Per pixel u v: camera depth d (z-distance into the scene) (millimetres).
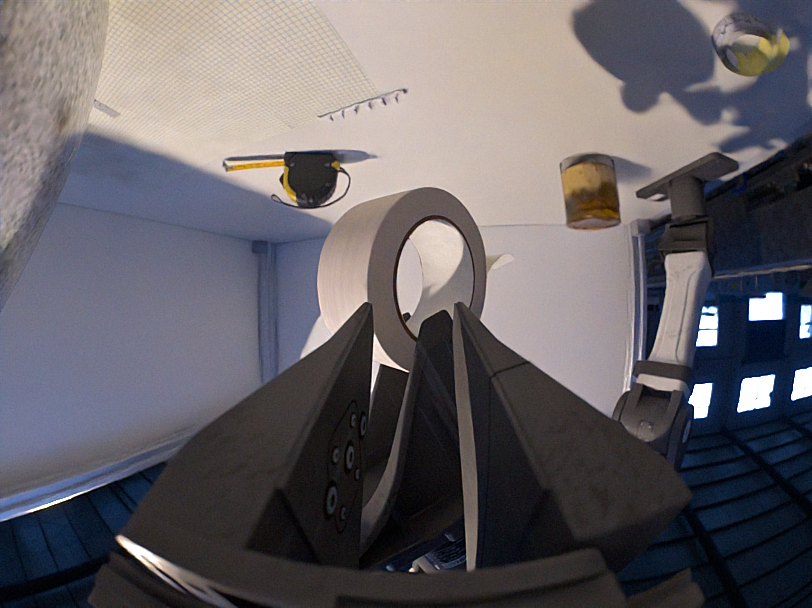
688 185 302
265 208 566
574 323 691
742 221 968
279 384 53
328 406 52
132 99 164
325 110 260
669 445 217
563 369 698
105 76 120
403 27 157
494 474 51
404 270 815
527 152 347
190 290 658
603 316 668
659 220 2320
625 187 413
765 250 807
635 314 609
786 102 86
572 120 259
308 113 262
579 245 684
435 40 171
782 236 666
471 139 326
